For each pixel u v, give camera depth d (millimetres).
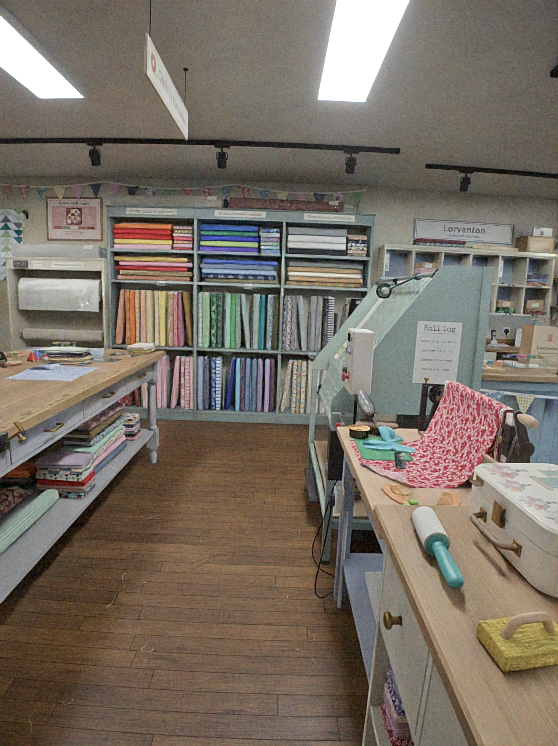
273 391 4573
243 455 3635
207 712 1342
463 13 1627
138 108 2684
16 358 2732
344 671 1526
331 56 1951
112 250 4237
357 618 1502
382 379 2015
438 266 4414
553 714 455
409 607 772
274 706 1376
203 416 4562
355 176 4097
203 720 1314
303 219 4191
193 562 2146
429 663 657
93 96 2509
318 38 1870
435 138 3008
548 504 735
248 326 4543
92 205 4441
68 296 4314
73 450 2356
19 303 4321
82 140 3235
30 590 1862
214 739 1253
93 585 1929
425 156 3408
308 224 4301
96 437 2459
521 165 3458
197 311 4415
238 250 4283
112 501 2734
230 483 3084
